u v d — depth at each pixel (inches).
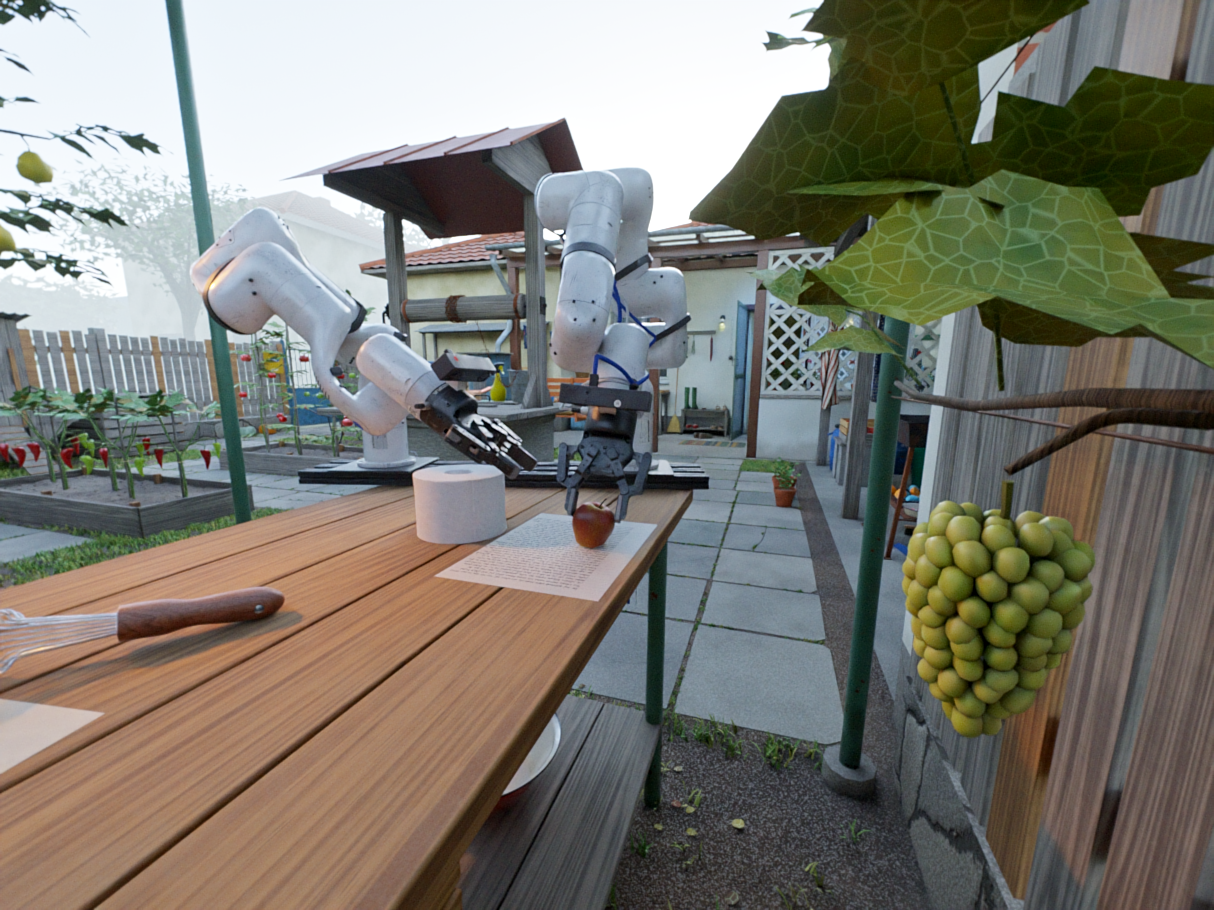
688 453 254.71
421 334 369.92
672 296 38.21
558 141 112.50
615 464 27.77
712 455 248.70
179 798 11.21
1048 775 24.80
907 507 113.07
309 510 34.96
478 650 17.31
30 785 11.54
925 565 10.90
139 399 133.34
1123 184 11.68
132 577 23.32
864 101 11.34
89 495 138.09
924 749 40.86
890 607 85.44
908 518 106.97
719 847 41.72
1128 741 19.60
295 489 169.78
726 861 40.52
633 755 40.28
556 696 15.77
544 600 21.18
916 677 44.31
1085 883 20.98
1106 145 10.87
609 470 27.88
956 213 10.45
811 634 76.08
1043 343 16.53
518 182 103.91
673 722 56.75
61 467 143.39
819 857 40.90
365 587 22.37
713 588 92.39
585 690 62.22
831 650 71.89
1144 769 18.19
